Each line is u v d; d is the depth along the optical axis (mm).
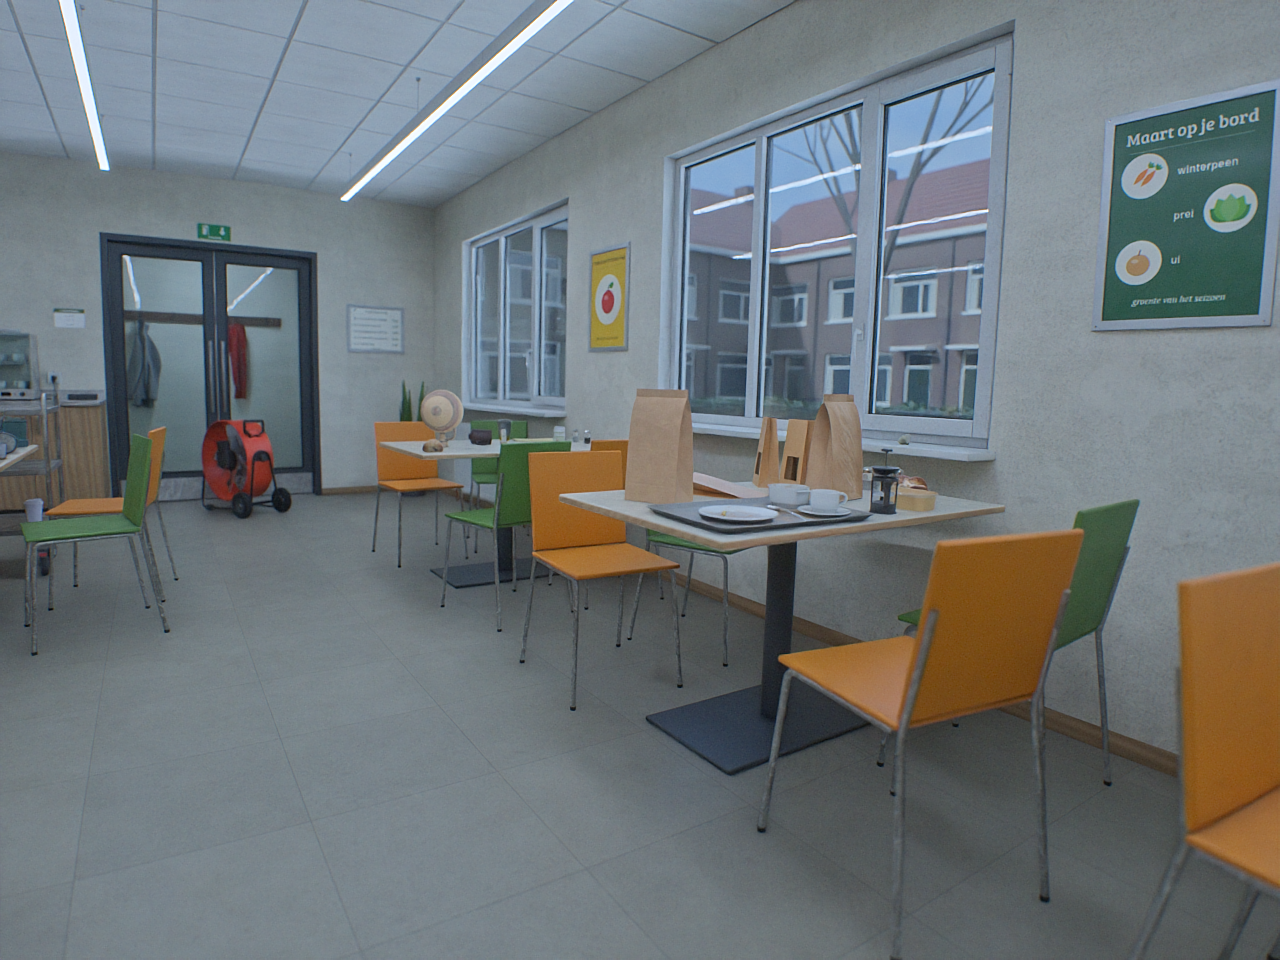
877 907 1521
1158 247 2026
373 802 1868
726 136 3620
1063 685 2329
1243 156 1836
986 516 2533
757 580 3533
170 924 1393
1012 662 1459
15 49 3556
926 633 1317
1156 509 2079
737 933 1441
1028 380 2383
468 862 1642
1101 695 2003
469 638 3126
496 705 2477
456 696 2537
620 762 2119
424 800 1888
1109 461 2183
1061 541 1408
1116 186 2109
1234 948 1298
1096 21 2123
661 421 2176
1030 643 1465
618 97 4273
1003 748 2236
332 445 6883
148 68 3854
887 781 2038
